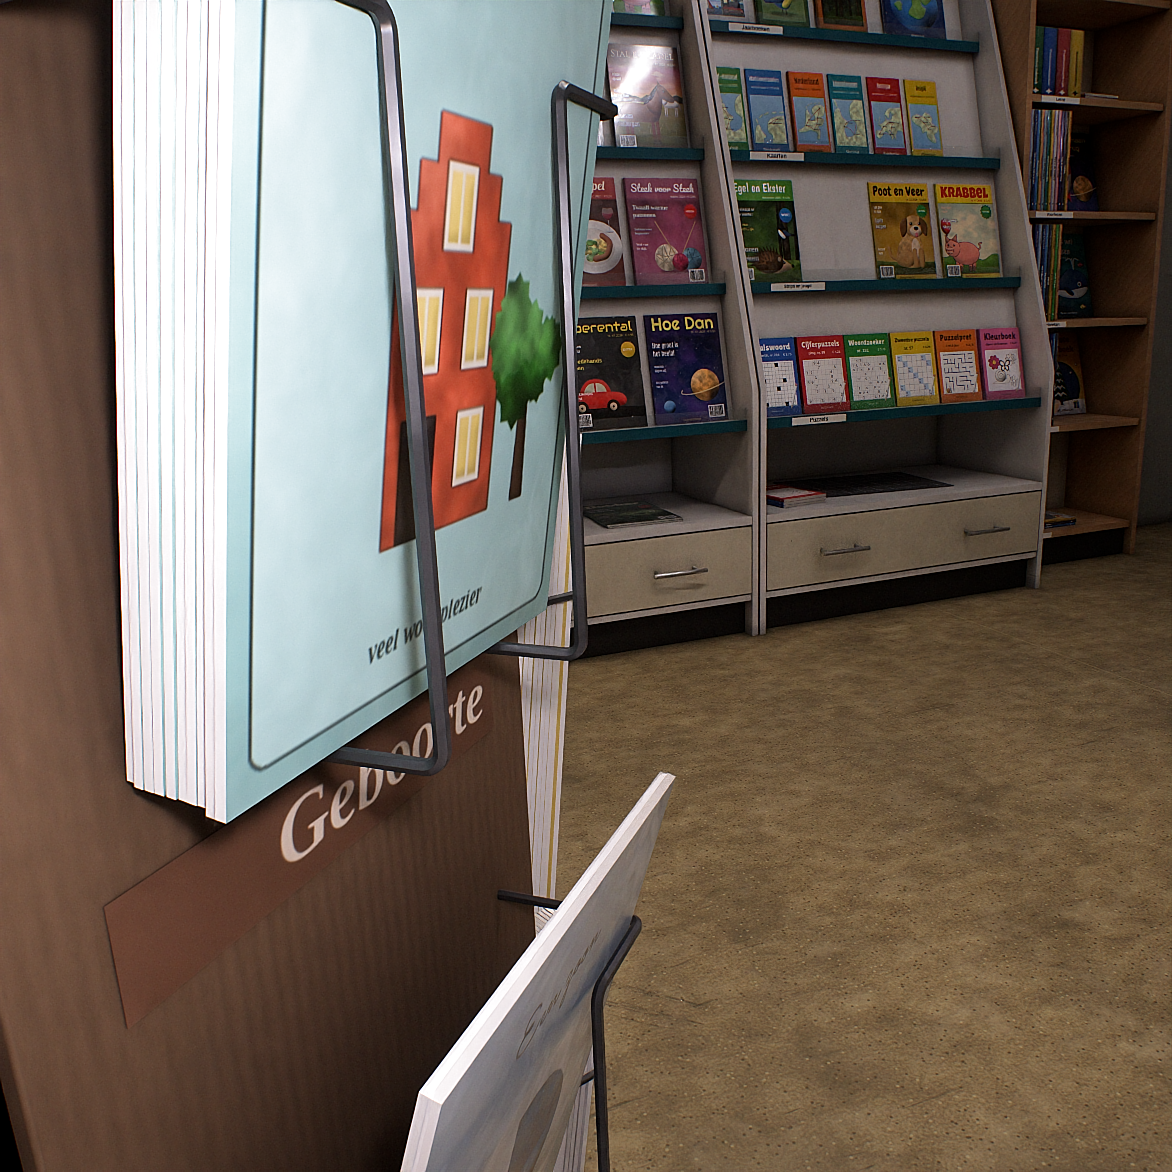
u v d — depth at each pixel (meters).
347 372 0.167
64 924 0.162
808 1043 1.259
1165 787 1.871
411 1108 0.270
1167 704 2.250
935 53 3.079
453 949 0.287
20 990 0.155
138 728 0.166
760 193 2.824
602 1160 0.277
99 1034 0.170
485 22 0.182
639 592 2.679
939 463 3.525
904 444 3.477
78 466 0.160
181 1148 0.190
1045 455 3.083
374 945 0.249
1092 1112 1.125
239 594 0.153
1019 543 3.123
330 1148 0.235
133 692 0.165
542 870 0.387
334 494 0.171
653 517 2.738
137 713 0.166
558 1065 0.259
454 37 0.174
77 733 0.163
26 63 0.146
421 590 0.174
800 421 2.774
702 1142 1.112
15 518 0.150
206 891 0.192
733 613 2.846
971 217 3.079
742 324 2.673
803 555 2.841
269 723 0.168
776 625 2.908
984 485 3.086
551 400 0.247
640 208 2.693
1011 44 3.013
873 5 3.039
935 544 3.003
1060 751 2.041
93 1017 0.169
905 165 3.004
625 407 2.656
